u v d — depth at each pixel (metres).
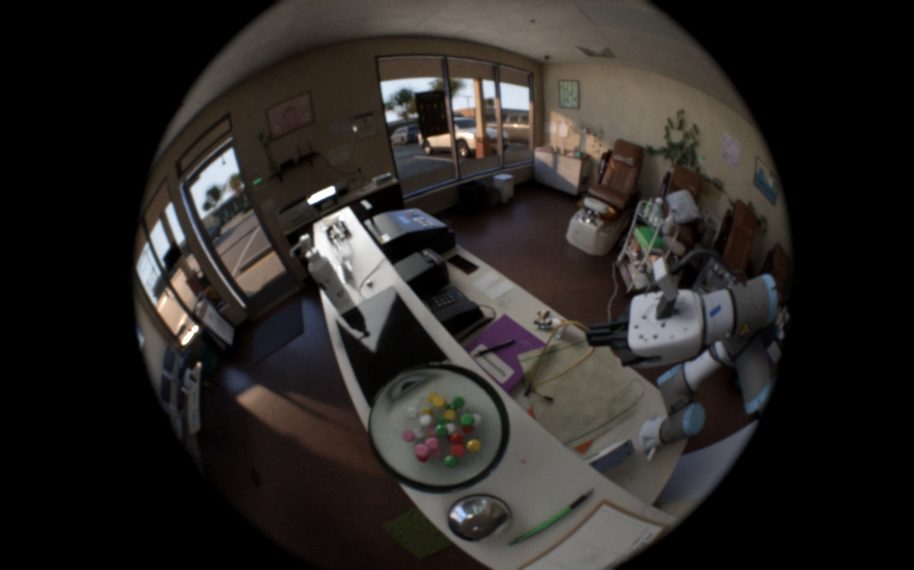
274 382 1.168
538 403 0.481
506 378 0.539
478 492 0.164
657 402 0.368
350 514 0.477
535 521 0.113
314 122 1.326
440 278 0.820
